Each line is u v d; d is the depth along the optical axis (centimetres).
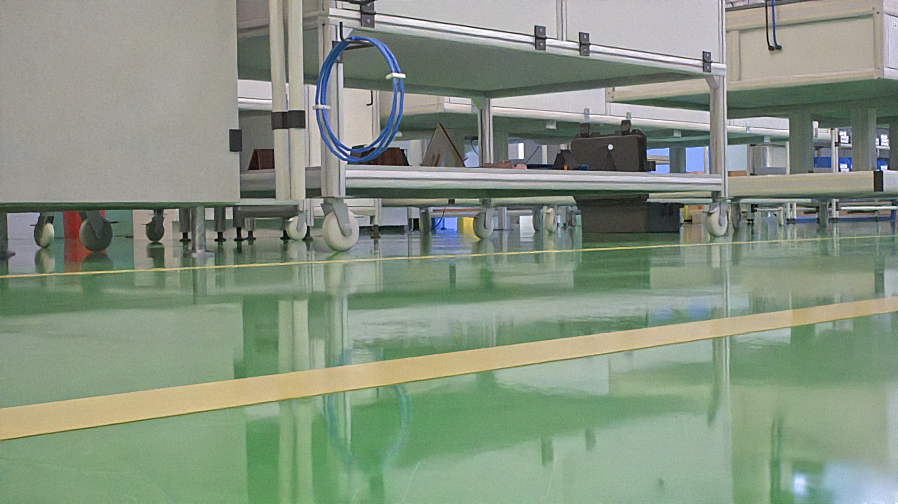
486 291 124.3
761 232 546.3
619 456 36.5
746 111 633.9
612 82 466.2
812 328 76.7
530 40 365.6
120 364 63.7
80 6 277.1
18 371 61.3
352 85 453.0
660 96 569.7
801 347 65.8
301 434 41.4
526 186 364.3
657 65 411.5
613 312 93.1
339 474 34.7
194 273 187.1
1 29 263.9
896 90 587.2
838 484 32.1
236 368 61.0
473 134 726.6
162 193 292.3
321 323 87.9
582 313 92.7
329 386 53.2
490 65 422.4
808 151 617.0
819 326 78.0
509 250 297.0
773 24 530.7
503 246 345.7
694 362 59.9
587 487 32.4
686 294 113.3
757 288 120.7
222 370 60.2
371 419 44.3
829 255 215.8
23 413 46.9
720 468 34.5
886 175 523.7
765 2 532.1
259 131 613.1
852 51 514.6
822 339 69.8
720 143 439.1
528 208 1184.1
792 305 96.8
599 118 713.5
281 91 310.3
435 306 103.5
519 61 413.2
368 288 134.3
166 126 293.0
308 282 150.9
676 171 893.9
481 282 142.9
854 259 194.2
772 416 43.3
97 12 280.1
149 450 38.9
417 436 40.6
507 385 52.8
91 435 41.9
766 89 572.4
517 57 403.0
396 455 37.4
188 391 52.4
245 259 260.5
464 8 345.8
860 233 463.5
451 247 345.2
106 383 56.0
